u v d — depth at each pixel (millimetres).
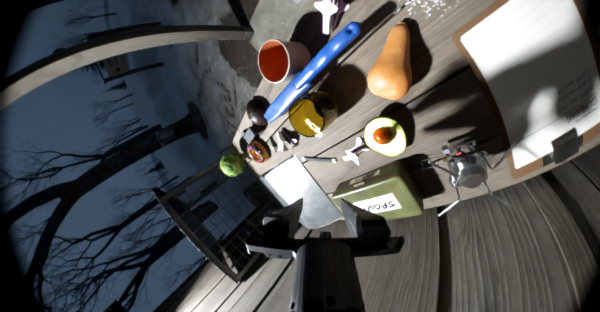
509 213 142
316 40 247
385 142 234
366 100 260
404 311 158
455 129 193
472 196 215
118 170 1678
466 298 108
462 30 121
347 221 179
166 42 639
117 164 1636
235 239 1172
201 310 433
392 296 198
